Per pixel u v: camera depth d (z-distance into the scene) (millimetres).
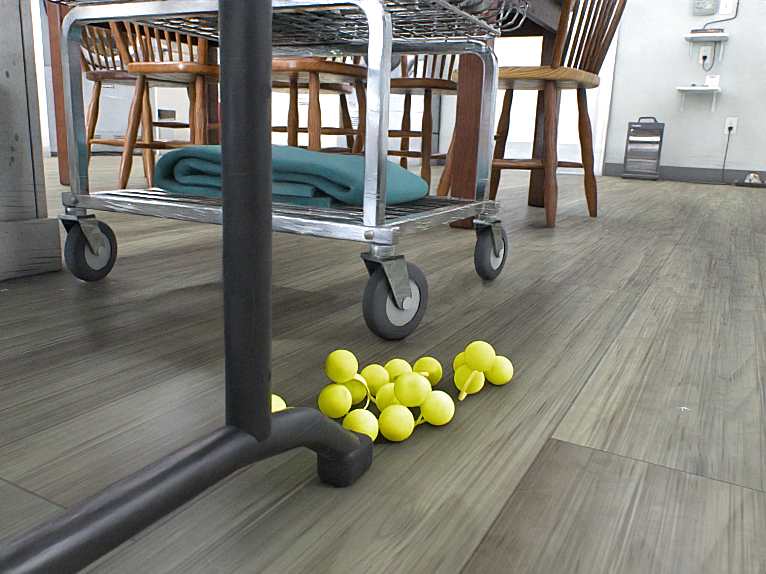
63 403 577
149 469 303
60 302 899
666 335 856
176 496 302
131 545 386
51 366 663
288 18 1037
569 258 1393
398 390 540
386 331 765
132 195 976
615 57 4781
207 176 964
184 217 866
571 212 2300
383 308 754
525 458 511
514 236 1677
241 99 311
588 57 1970
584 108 2095
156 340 756
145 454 493
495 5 1666
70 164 947
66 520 262
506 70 1875
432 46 1084
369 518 423
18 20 983
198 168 972
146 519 288
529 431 558
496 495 456
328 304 944
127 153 2309
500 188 3282
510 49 5167
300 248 1384
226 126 317
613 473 493
